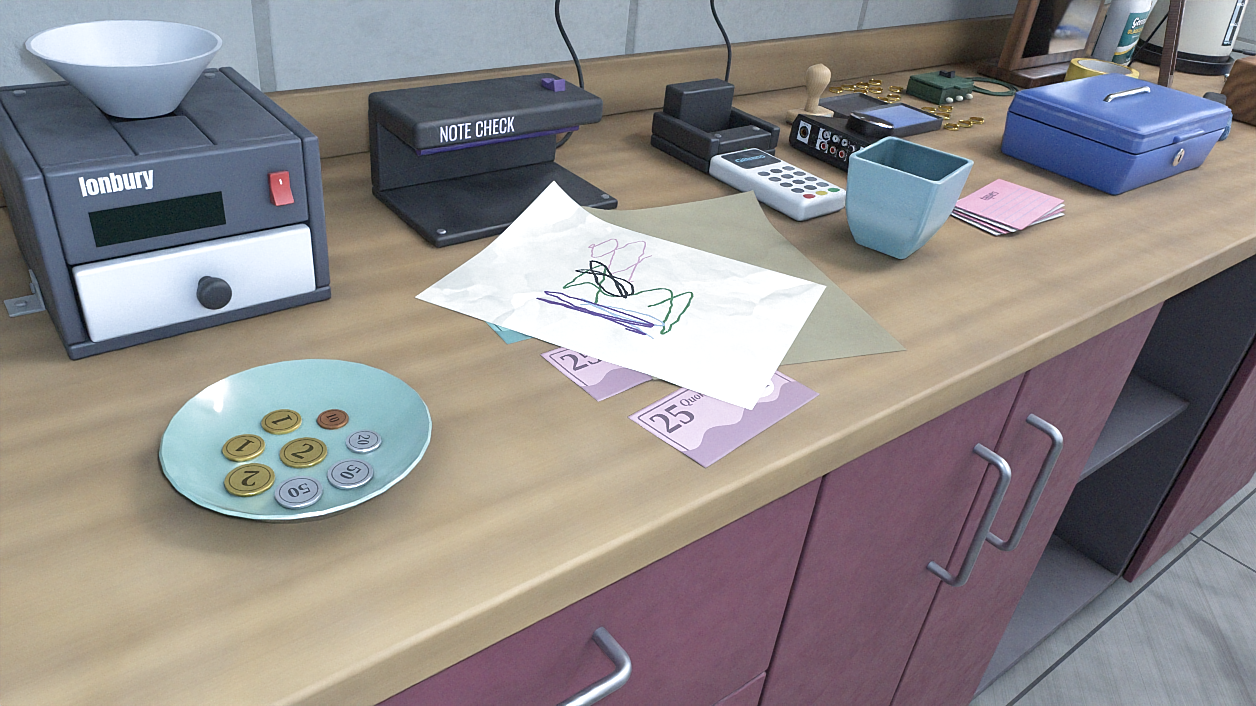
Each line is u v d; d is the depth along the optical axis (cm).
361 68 92.9
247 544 47.9
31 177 53.2
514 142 91.5
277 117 65.4
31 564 45.4
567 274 76.6
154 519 48.8
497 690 53.2
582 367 65.1
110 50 65.2
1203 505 175.4
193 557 46.8
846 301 77.4
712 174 98.5
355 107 92.3
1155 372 151.9
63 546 46.6
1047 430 86.0
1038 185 106.8
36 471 51.0
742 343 69.8
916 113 122.2
